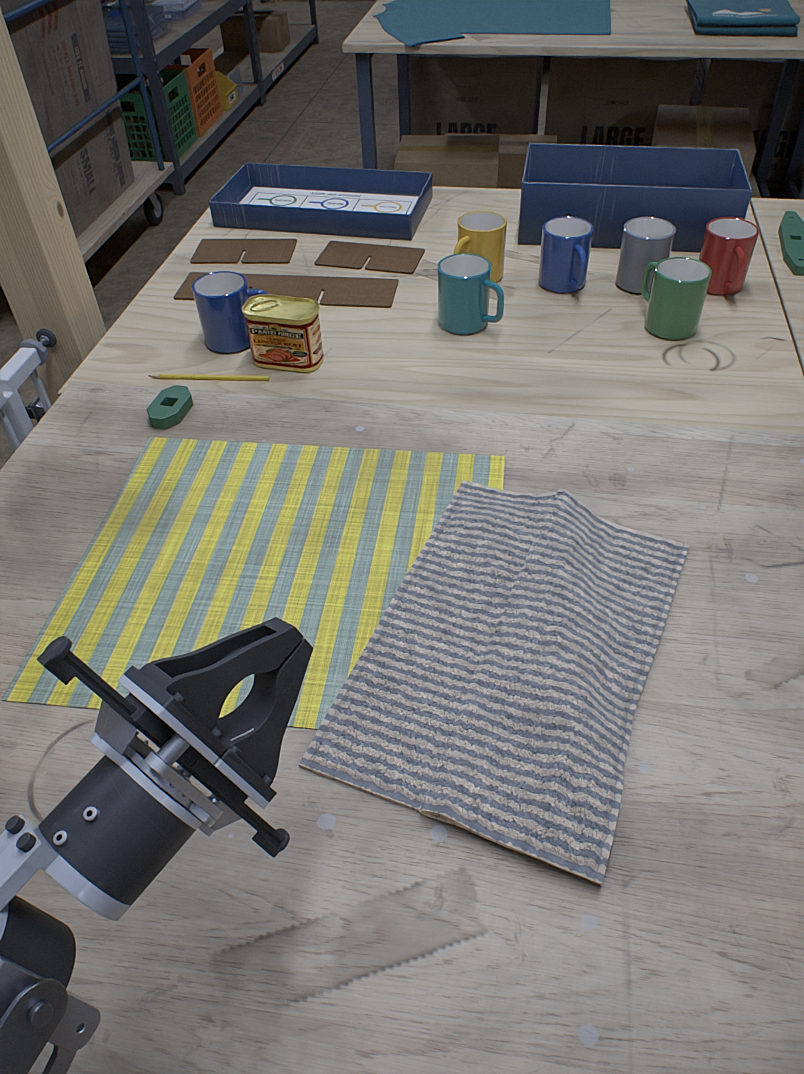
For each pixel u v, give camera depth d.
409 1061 0.503
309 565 0.805
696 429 0.945
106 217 2.877
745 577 0.780
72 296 1.213
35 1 2.327
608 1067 0.498
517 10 2.522
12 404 1.149
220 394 1.022
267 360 1.122
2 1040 0.313
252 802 0.628
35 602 0.782
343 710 0.679
